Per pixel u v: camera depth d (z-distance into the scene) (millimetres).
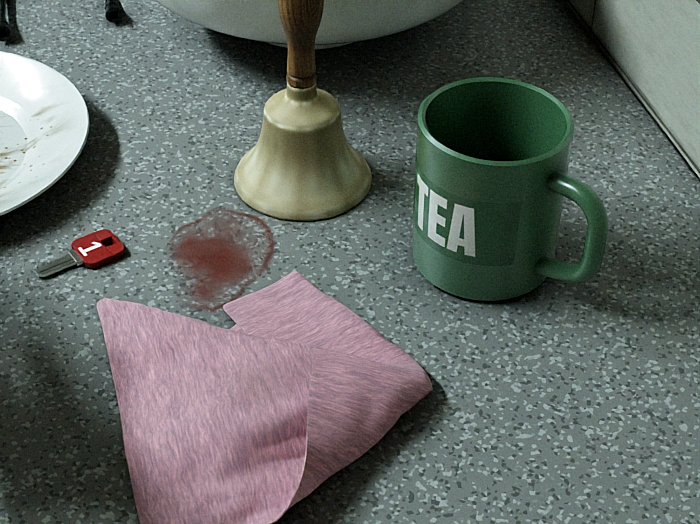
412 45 959
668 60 864
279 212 806
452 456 670
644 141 876
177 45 954
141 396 694
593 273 720
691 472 664
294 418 666
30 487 649
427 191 728
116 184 831
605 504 648
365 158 856
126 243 789
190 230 799
